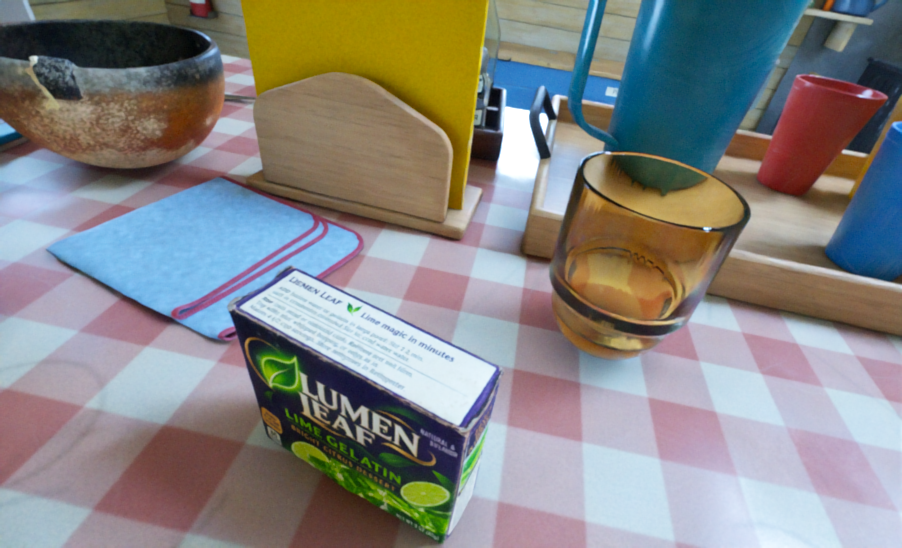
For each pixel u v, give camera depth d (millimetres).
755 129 2738
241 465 171
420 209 309
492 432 197
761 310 297
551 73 2367
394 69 282
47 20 321
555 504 175
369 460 145
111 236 261
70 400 183
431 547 157
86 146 281
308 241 286
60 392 185
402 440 128
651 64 346
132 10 2634
